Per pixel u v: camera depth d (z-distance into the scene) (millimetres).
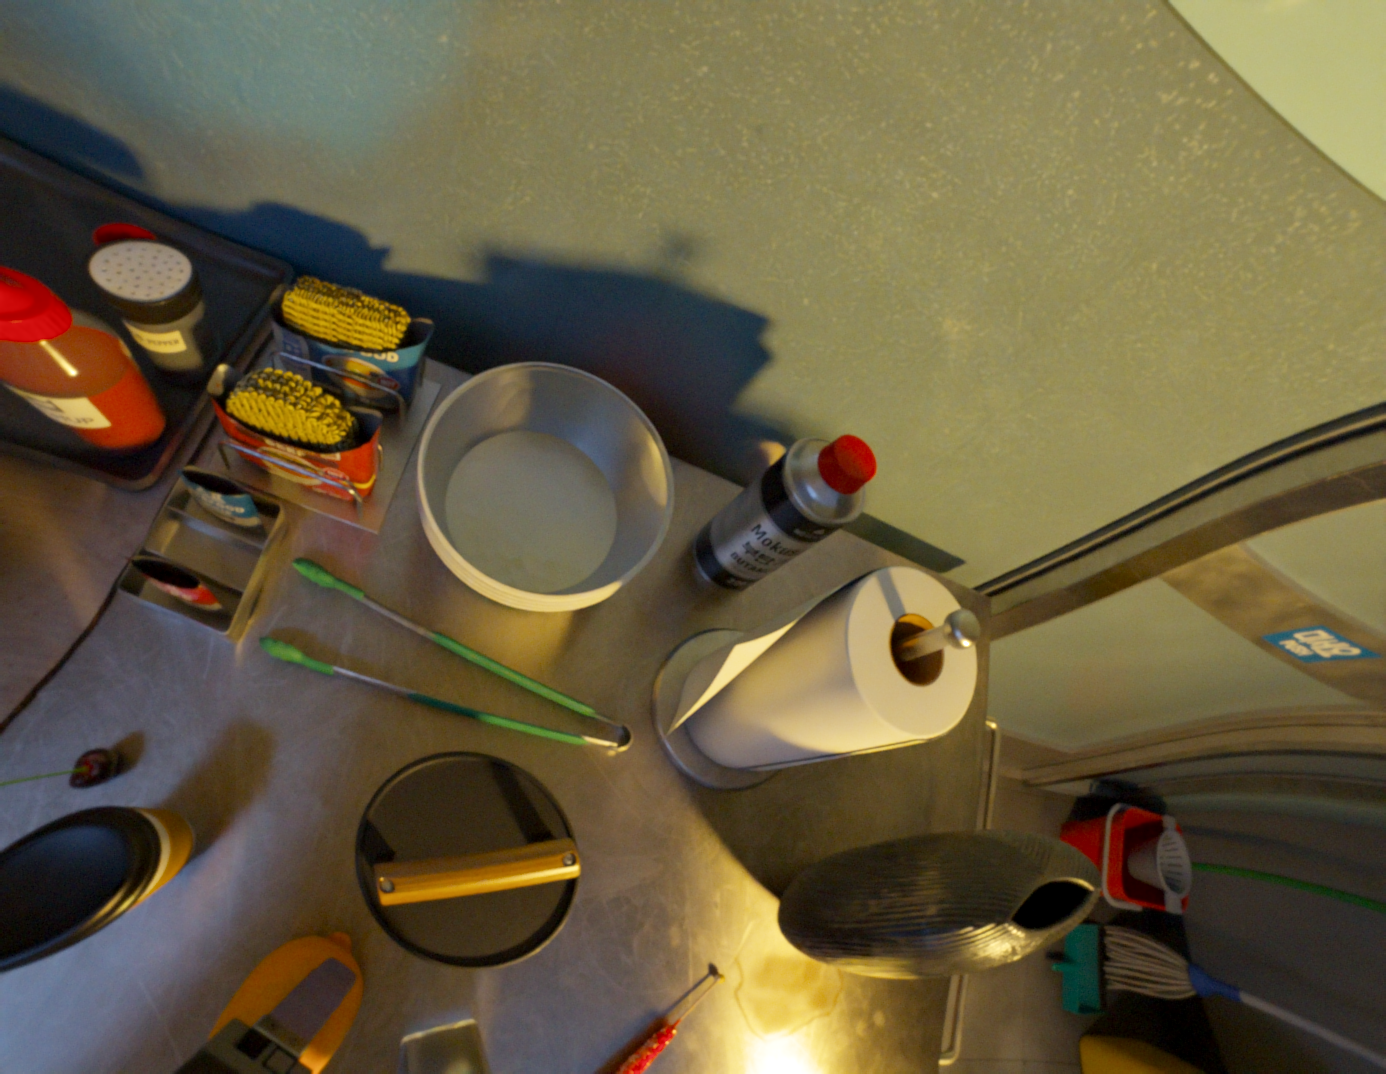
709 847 532
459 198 1721
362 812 432
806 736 420
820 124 2759
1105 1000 1652
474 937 423
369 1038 371
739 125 2452
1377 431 441
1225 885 1723
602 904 479
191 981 346
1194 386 2438
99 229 458
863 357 2155
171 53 523
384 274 945
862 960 382
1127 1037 1639
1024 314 2848
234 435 432
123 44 523
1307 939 1560
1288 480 482
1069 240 2851
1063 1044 1535
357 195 748
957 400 2302
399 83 633
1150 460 2647
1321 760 1396
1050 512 2325
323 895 395
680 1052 450
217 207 667
